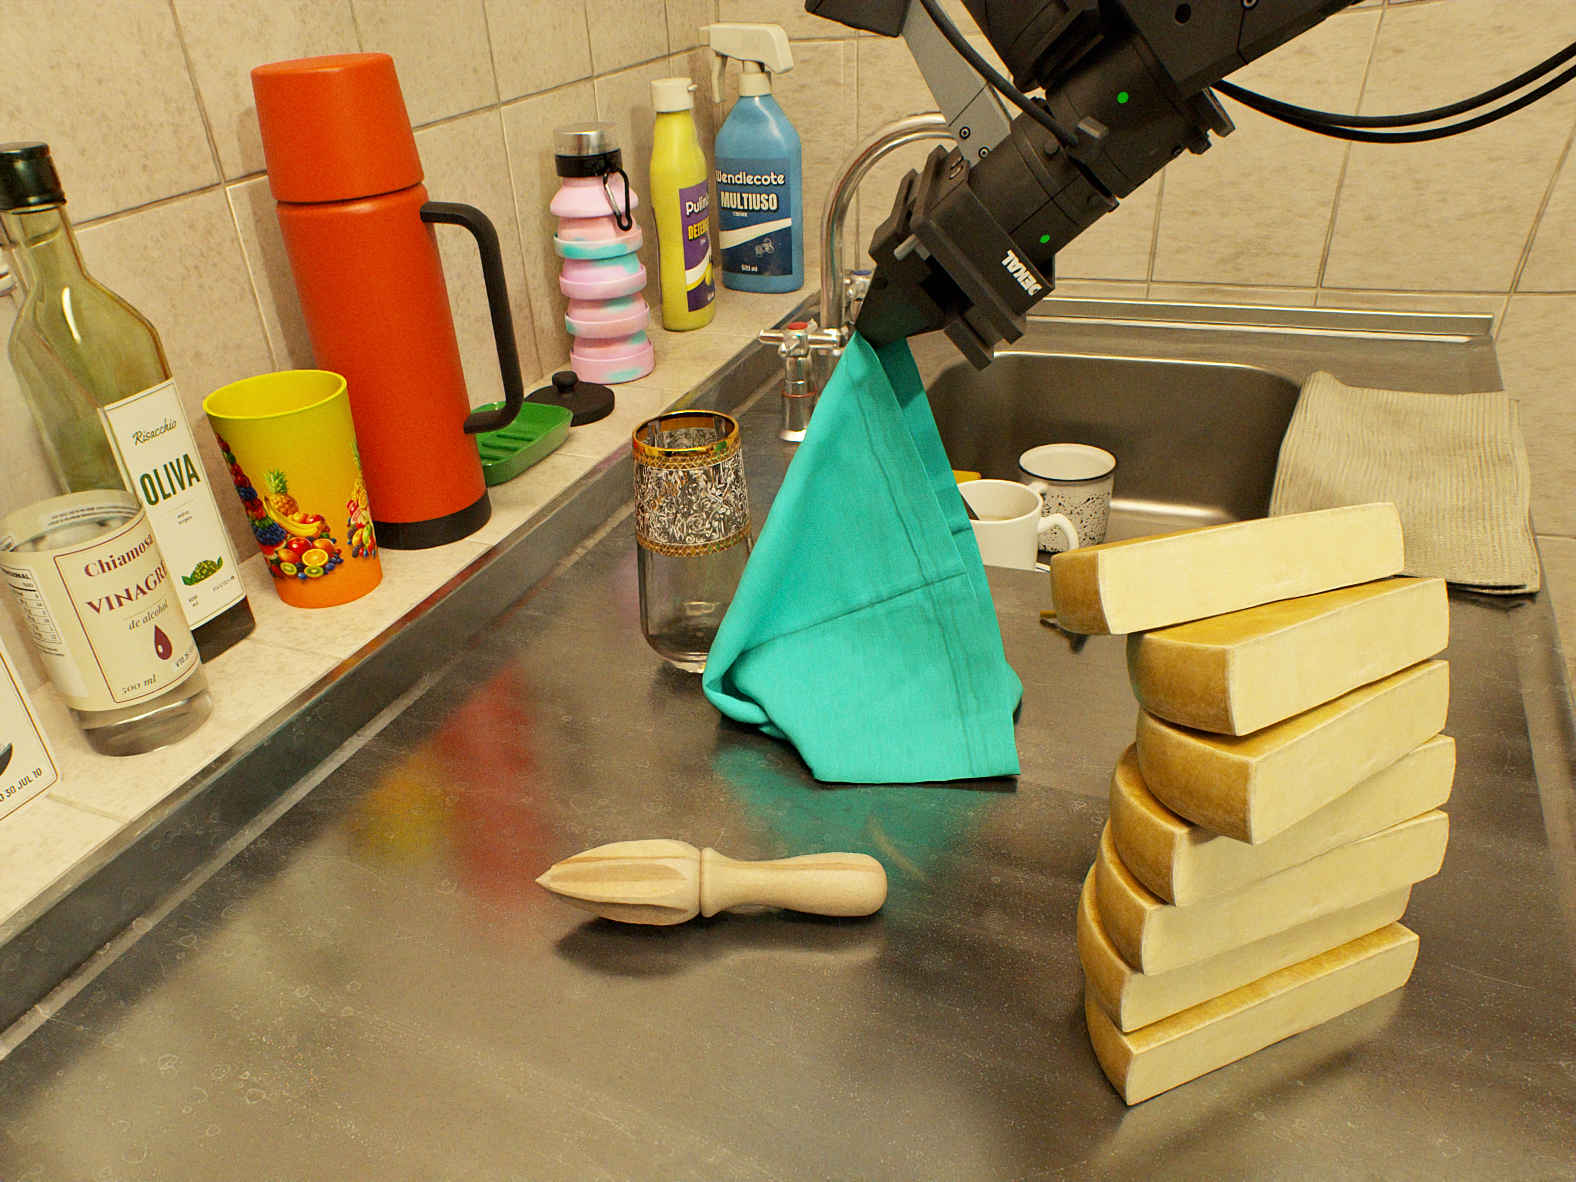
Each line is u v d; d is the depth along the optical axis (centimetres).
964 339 51.8
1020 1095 44.2
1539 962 47.6
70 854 54.0
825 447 60.6
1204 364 108.7
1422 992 46.8
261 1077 47.6
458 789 62.6
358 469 70.6
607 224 97.3
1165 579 39.1
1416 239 106.7
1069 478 114.7
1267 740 36.4
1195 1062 43.6
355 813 61.6
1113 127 47.6
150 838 55.5
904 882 54.1
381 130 66.1
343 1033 49.2
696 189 109.3
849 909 51.2
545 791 61.9
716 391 103.0
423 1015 49.6
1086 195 49.6
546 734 66.3
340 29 78.3
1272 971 44.4
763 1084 45.4
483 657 74.1
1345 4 40.8
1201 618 40.2
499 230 97.5
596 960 51.4
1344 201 107.4
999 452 120.2
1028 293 51.2
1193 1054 43.3
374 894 56.2
